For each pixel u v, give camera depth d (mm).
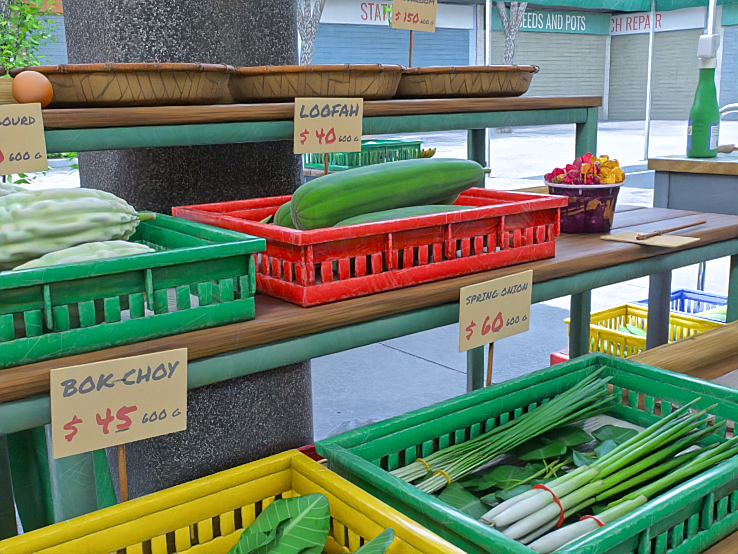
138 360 663
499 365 2803
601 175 1185
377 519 663
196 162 1429
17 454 1673
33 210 718
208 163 1443
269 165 1518
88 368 638
